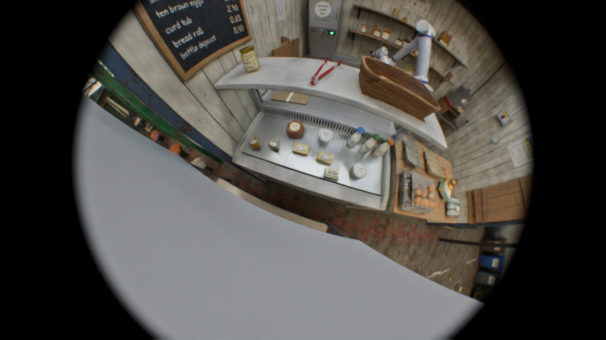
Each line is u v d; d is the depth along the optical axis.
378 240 1.104
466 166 0.613
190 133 0.356
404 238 1.062
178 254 0.051
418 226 1.096
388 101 0.279
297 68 0.369
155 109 0.171
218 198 0.314
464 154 0.661
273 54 0.609
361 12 0.518
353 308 0.057
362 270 0.152
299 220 1.054
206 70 0.300
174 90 0.213
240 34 0.322
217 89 0.407
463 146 0.682
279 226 0.336
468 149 0.593
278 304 0.055
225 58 0.352
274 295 0.066
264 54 0.581
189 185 0.251
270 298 0.060
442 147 0.247
